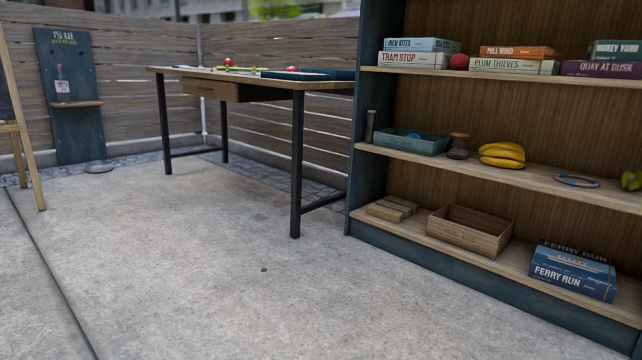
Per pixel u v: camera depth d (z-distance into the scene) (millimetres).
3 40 1787
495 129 1579
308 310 1282
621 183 1271
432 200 1855
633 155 1284
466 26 1573
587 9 1288
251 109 3018
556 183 1233
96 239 1691
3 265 1454
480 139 1631
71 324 1160
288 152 2811
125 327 1159
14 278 1376
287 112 2727
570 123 1391
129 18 2856
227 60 2304
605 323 1167
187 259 1564
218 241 1730
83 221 1862
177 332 1149
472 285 1452
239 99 1844
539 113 1454
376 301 1349
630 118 1269
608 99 1299
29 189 2246
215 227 1870
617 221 1354
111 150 2978
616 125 1299
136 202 2133
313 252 1674
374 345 1137
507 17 1461
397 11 1701
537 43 1410
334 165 2512
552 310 1267
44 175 2503
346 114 2350
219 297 1327
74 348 1068
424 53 1403
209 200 2217
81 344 1084
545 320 1291
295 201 1722
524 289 1317
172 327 1169
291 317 1243
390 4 1644
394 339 1166
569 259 1329
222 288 1380
